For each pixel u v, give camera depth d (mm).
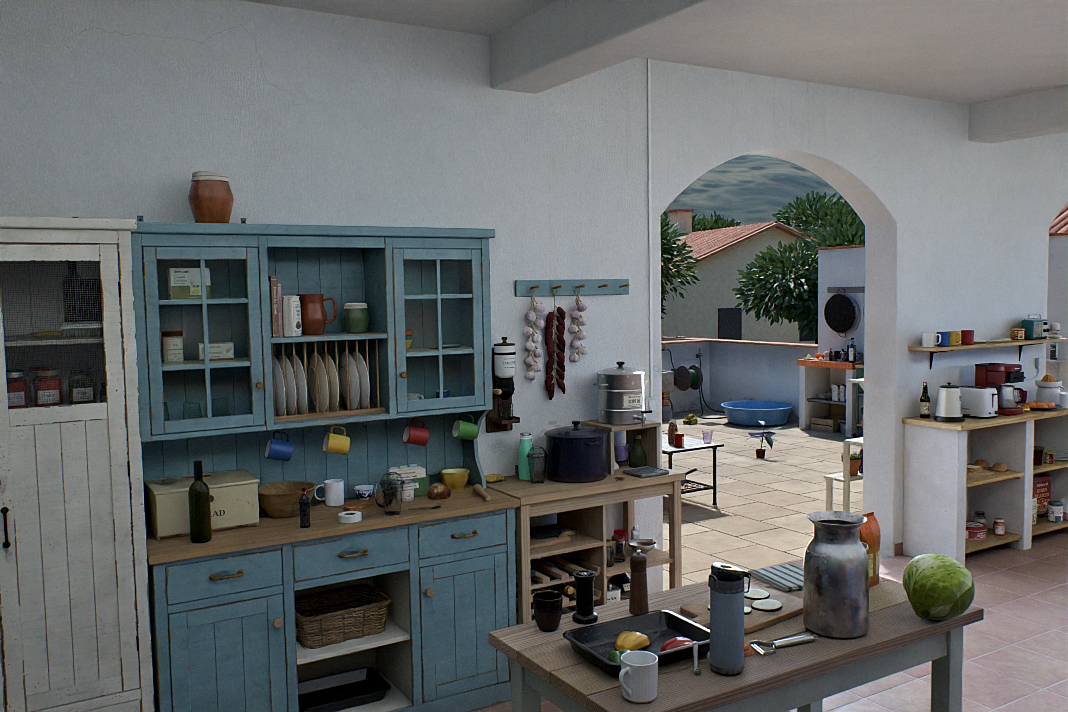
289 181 3809
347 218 3946
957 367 6193
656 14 3212
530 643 2373
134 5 3471
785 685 2229
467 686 3851
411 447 4134
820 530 2392
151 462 3570
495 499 3922
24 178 3316
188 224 3321
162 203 3561
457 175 4203
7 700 2920
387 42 3995
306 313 3702
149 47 3506
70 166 3390
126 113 3478
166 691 3226
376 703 3760
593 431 4272
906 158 5806
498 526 3884
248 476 3580
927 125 5894
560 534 4286
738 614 2142
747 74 5078
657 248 4821
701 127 4930
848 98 5503
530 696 2436
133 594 3096
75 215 3408
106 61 3433
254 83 3714
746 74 5074
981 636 4586
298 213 3836
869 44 4518
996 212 6322
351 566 3555
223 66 3649
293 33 3784
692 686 2102
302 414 3664
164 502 3352
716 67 4937
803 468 8852
